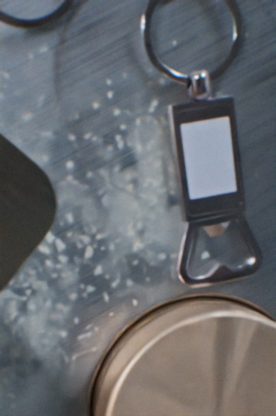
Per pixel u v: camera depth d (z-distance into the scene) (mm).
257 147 256
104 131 242
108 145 243
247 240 259
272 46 249
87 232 248
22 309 249
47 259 247
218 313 243
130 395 242
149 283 258
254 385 252
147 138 246
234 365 249
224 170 249
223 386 250
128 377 241
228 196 253
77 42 234
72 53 234
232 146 249
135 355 240
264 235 264
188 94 242
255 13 245
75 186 244
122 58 238
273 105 254
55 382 258
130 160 246
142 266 256
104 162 244
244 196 259
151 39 239
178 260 256
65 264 249
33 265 247
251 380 252
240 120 252
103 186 246
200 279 258
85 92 238
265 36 247
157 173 249
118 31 236
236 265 264
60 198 244
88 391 259
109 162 245
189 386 246
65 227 246
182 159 246
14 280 246
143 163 247
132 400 243
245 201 259
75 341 256
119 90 240
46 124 237
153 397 244
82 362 259
